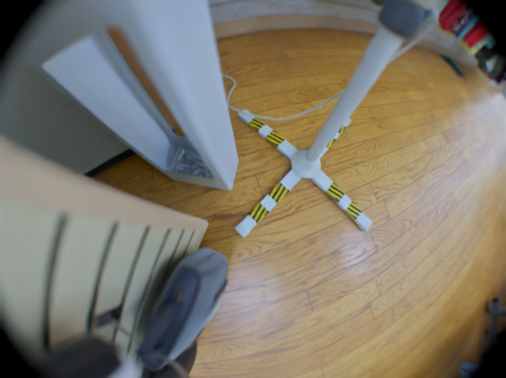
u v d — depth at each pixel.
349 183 0.507
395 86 0.644
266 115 0.569
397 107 0.602
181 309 0.180
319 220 0.479
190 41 0.115
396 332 0.369
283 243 0.464
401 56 0.752
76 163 0.366
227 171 0.398
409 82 0.668
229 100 0.589
